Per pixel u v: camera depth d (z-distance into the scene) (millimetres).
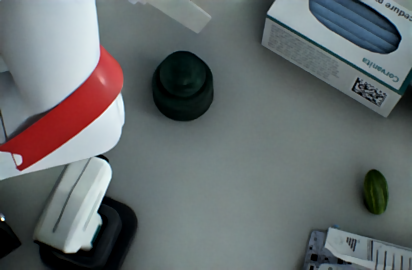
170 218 888
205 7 979
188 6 771
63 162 567
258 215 892
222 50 959
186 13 775
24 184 898
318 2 899
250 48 961
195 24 787
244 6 981
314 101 940
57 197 725
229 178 905
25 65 506
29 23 490
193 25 787
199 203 895
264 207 895
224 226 886
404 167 914
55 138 541
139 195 896
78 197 725
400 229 889
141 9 976
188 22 782
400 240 885
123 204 884
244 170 909
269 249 879
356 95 928
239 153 916
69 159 564
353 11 897
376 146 922
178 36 965
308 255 873
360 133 927
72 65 512
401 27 881
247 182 904
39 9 488
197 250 877
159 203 894
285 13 883
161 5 759
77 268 858
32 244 874
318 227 888
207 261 873
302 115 933
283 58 958
